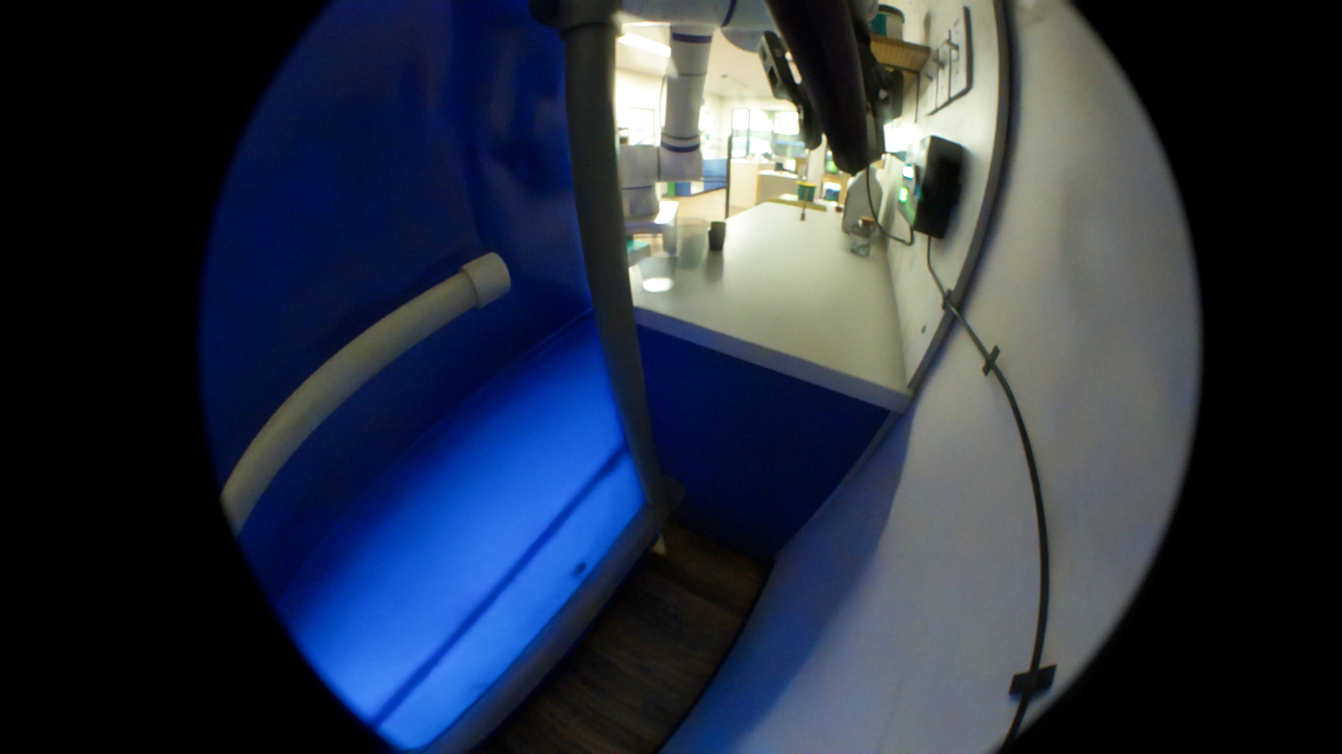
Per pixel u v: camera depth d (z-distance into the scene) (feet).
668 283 1.591
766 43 0.486
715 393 1.508
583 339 1.133
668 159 3.174
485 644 0.777
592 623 1.951
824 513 1.643
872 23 0.979
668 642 2.020
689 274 1.688
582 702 1.314
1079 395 0.178
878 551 0.680
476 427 0.764
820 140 0.573
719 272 1.716
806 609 0.953
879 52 1.075
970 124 0.536
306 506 0.195
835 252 2.129
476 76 0.400
